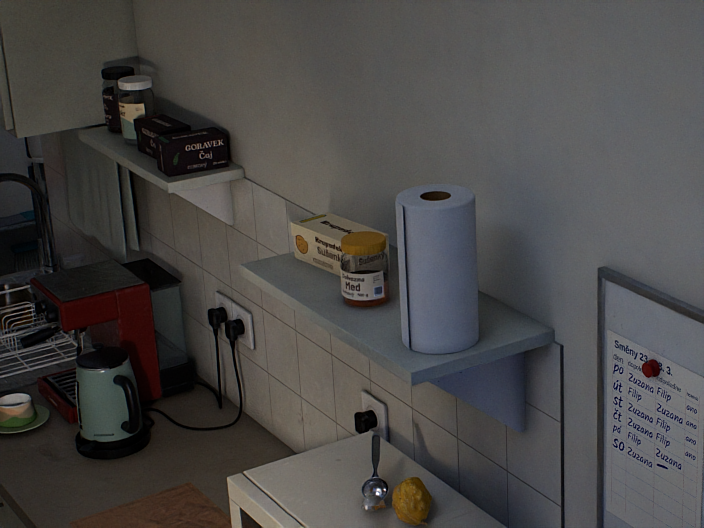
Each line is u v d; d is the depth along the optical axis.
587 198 2.176
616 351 2.186
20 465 3.218
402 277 2.227
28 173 5.605
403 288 2.232
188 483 3.130
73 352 3.774
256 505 2.533
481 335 2.306
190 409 3.454
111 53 3.439
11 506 3.115
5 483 3.146
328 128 2.787
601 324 2.196
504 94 2.288
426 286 2.203
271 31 2.887
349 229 2.570
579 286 2.244
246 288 3.262
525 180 2.296
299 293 2.479
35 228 5.907
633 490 2.232
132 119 3.277
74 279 3.414
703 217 1.976
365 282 2.392
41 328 3.604
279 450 3.260
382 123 2.617
